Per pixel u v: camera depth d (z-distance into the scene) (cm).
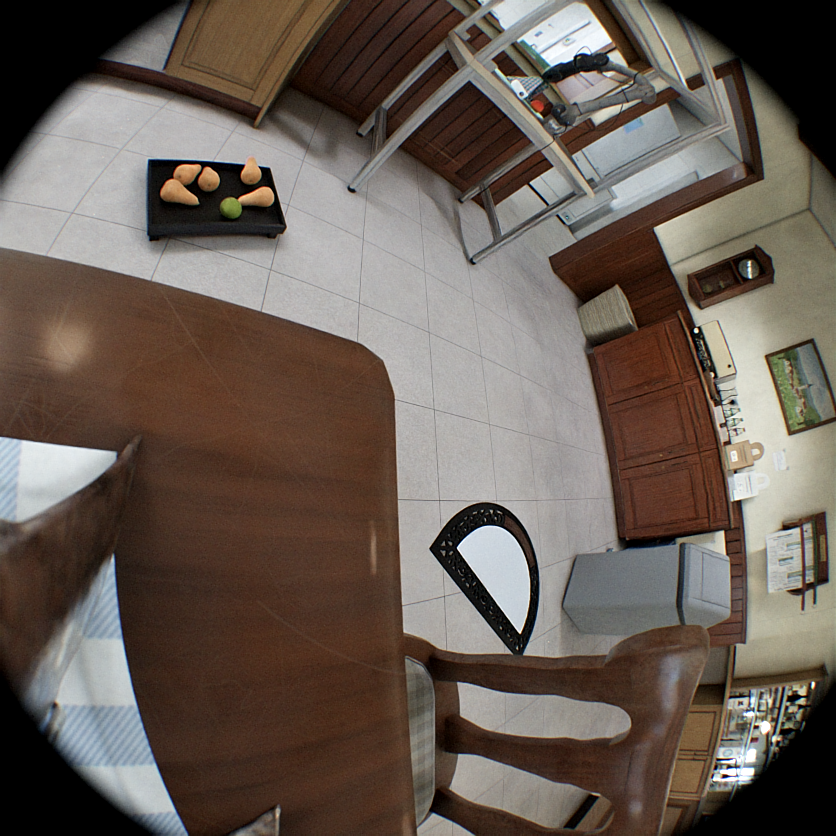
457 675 41.1
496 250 165.8
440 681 43.9
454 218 180.6
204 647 6.4
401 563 99.0
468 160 176.1
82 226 53.5
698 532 213.0
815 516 135.6
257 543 8.2
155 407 7.2
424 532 108.0
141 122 64.8
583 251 256.1
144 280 7.5
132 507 6.3
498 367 164.2
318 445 10.2
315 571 9.1
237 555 7.8
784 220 159.4
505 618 122.6
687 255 238.3
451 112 143.2
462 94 131.7
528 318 206.8
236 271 85.1
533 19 53.3
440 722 41.4
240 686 6.6
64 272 5.6
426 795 32.7
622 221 227.7
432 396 126.8
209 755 5.2
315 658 8.2
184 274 74.1
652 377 223.5
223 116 88.9
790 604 137.6
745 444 182.4
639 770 22.8
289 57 71.8
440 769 38.2
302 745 6.9
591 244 250.3
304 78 114.8
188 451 7.6
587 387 252.2
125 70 53.6
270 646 7.5
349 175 129.0
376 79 121.3
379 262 126.6
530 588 137.9
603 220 382.3
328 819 6.1
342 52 103.5
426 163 178.0
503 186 197.0
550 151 105.9
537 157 170.2
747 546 179.4
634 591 130.5
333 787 6.8
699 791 128.8
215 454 8.1
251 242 90.1
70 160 48.1
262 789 5.5
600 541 203.8
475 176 188.2
